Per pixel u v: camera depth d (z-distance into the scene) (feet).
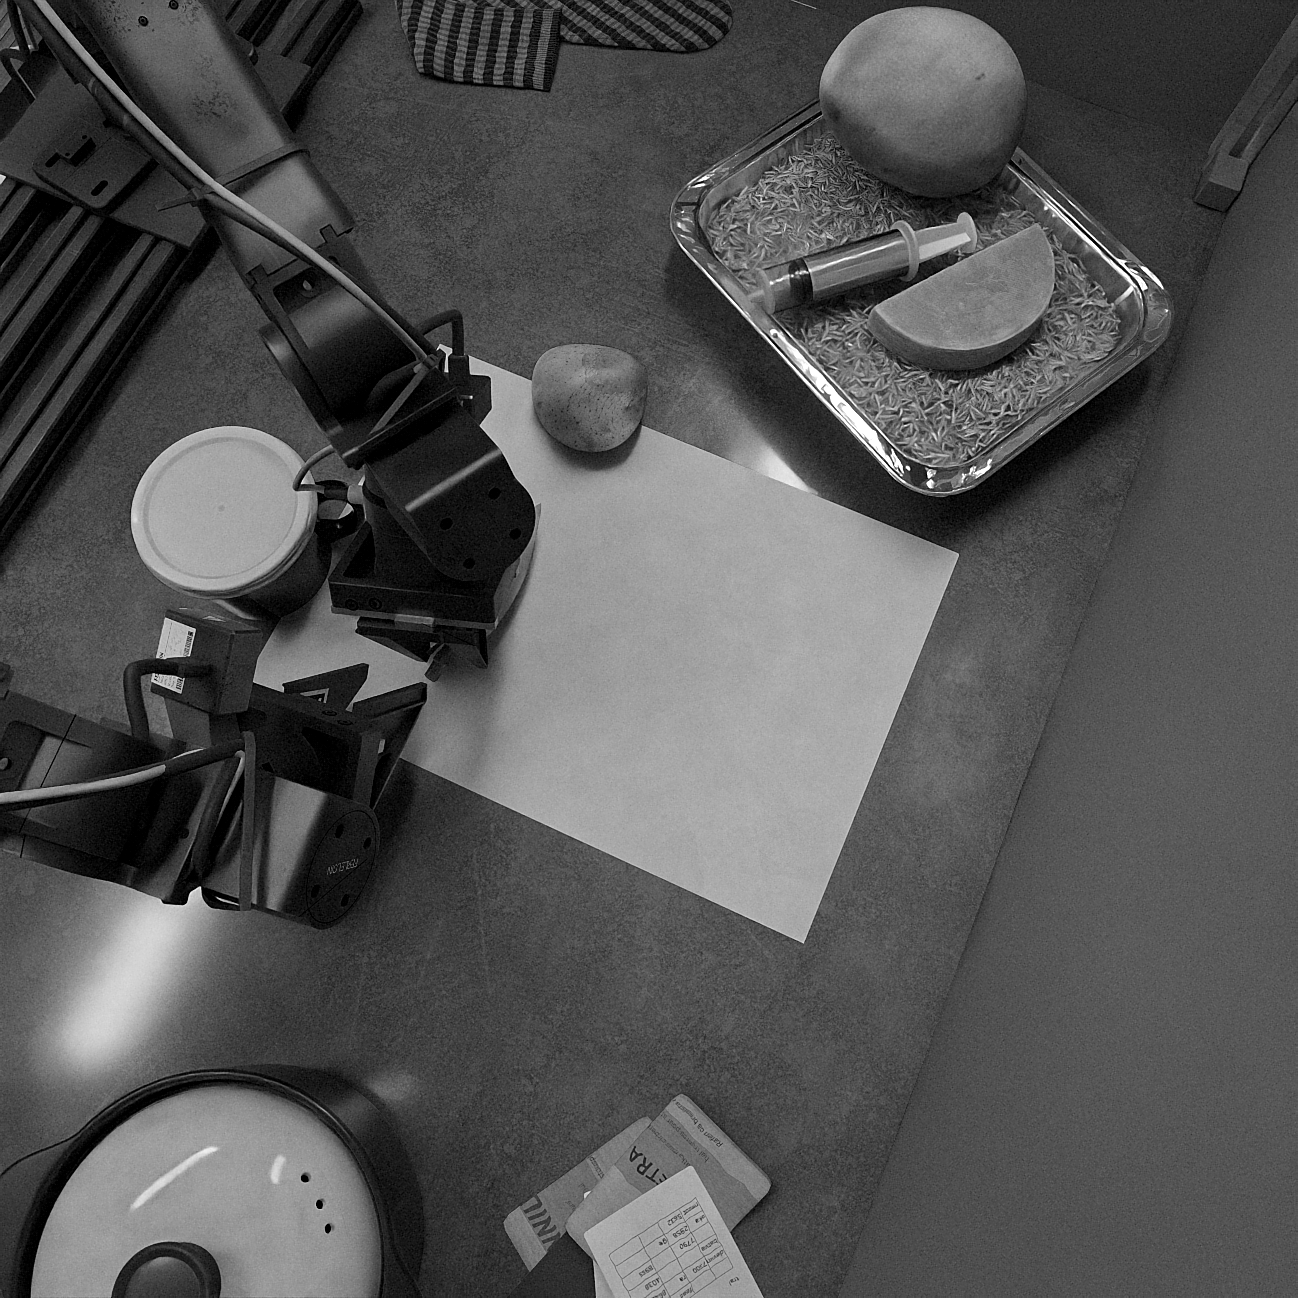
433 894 2.382
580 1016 2.307
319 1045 2.293
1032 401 2.550
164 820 1.603
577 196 2.904
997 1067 1.813
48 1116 2.256
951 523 2.625
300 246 1.608
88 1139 1.933
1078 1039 1.533
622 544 2.614
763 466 2.672
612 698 2.505
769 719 2.488
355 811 1.689
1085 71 2.902
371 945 2.351
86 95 2.865
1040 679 2.512
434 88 3.011
